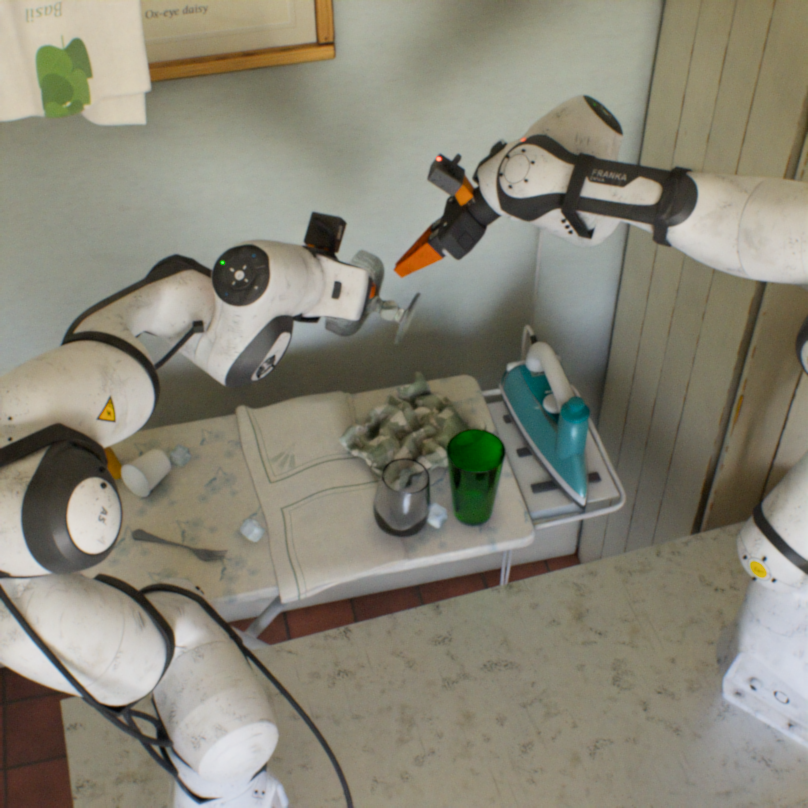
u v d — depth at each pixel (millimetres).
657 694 1723
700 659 1762
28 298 2093
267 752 1300
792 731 1673
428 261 1664
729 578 1860
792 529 1434
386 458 1999
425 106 2007
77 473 1087
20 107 1167
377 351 2374
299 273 1411
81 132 1895
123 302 1355
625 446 2496
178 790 1487
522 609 1823
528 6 1921
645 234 2193
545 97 2049
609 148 1495
